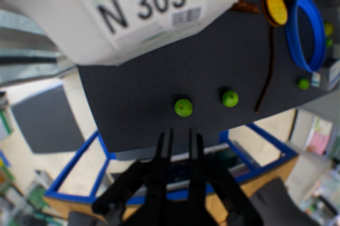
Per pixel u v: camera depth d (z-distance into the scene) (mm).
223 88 184
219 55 166
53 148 1222
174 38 112
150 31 69
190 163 105
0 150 1172
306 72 185
